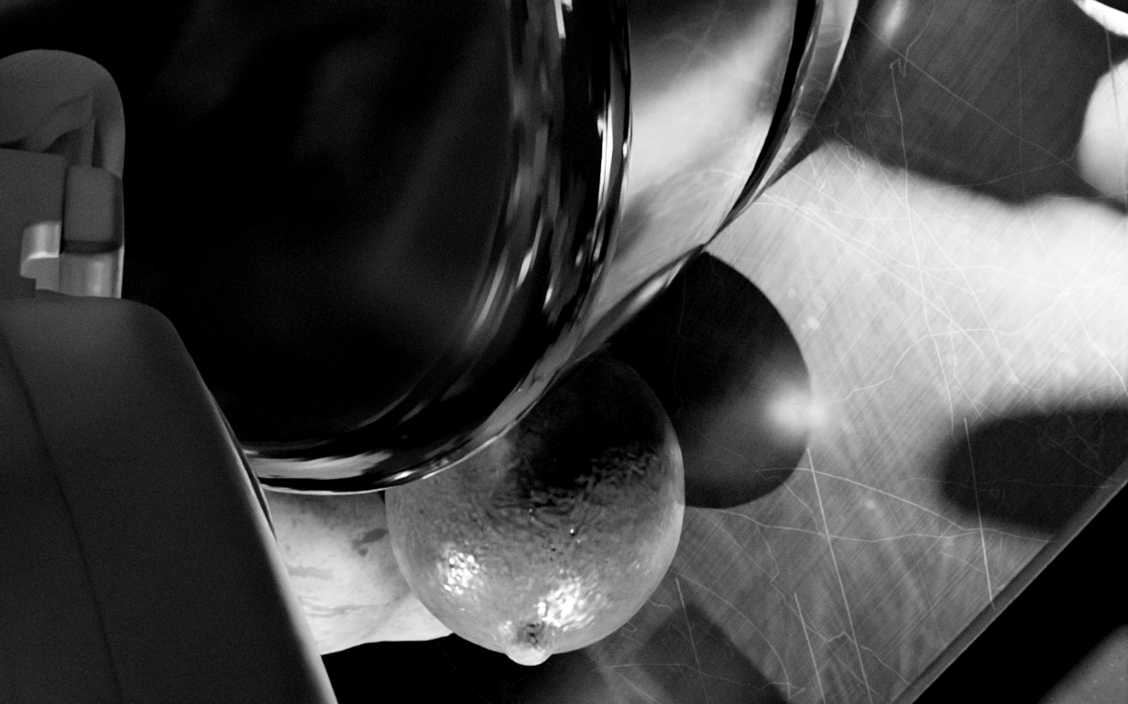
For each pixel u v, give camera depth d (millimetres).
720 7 309
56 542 151
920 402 395
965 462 396
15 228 201
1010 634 1651
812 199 388
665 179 315
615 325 340
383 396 347
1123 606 1571
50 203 208
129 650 145
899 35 360
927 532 410
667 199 320
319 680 153
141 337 177
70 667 143
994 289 373
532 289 317
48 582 147
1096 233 355
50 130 234
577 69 293
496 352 328
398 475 360
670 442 417
